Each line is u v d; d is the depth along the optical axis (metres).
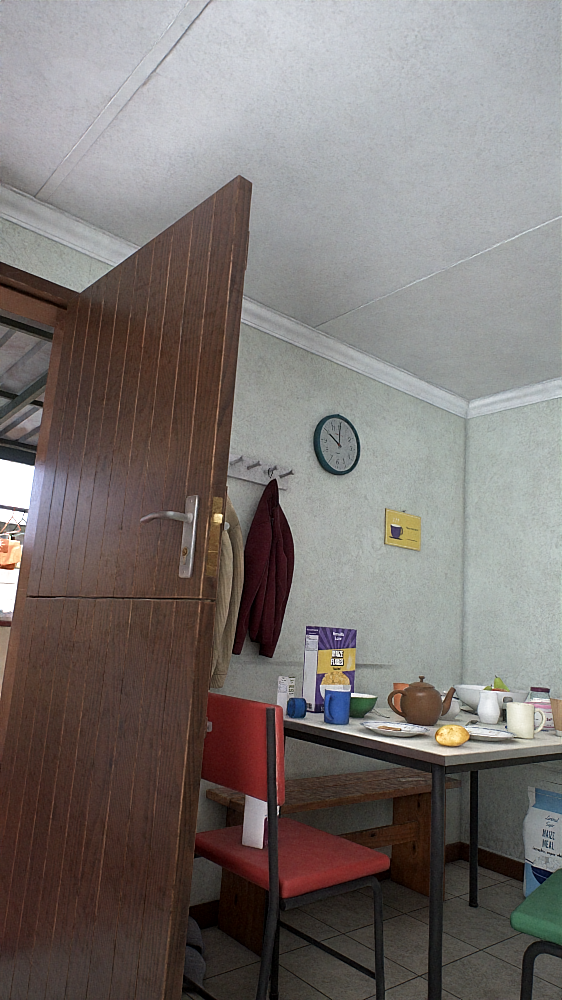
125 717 1.465
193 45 1.513
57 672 1.755
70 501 1.893
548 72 1.521
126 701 1.474
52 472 2.030
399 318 2.713
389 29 1.441
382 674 2.995
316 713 2.203
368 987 1.970
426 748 1.640
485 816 3.150
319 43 1.486
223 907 2.276
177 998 1.219
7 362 3.898
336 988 1.952
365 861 1.625
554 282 2.374
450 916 2.521
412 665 3.135
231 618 2.399
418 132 1.722
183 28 1.468
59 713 1.704
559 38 1.437
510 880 2.958
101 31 1.496
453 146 1.762
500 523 3.363
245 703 1.554
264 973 1.388
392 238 2.178
